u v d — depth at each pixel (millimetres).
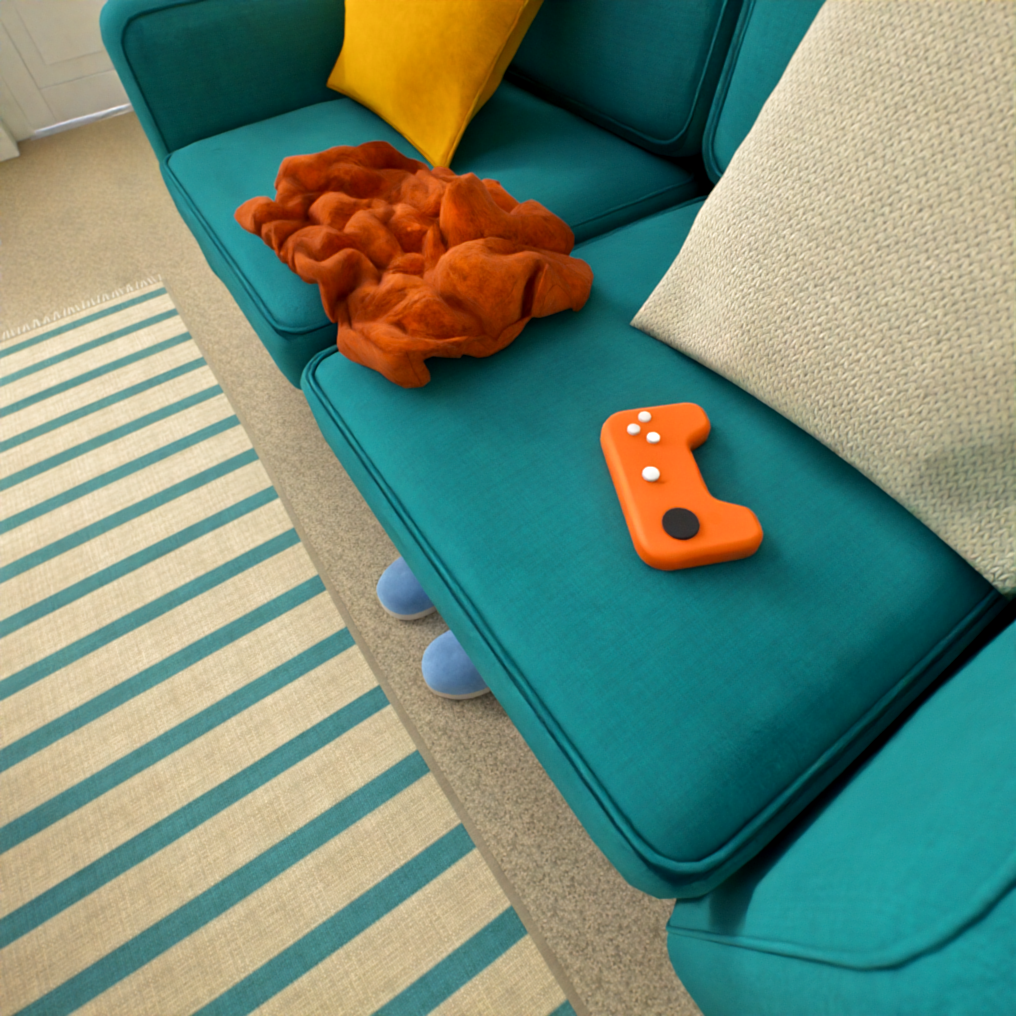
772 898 304
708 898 420
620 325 581
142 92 845
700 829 344
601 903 665
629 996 613
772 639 395
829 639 397
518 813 723
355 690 814
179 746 771
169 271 1439
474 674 778
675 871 337
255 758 762
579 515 455
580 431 503
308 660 840
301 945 642
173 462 1065
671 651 393
